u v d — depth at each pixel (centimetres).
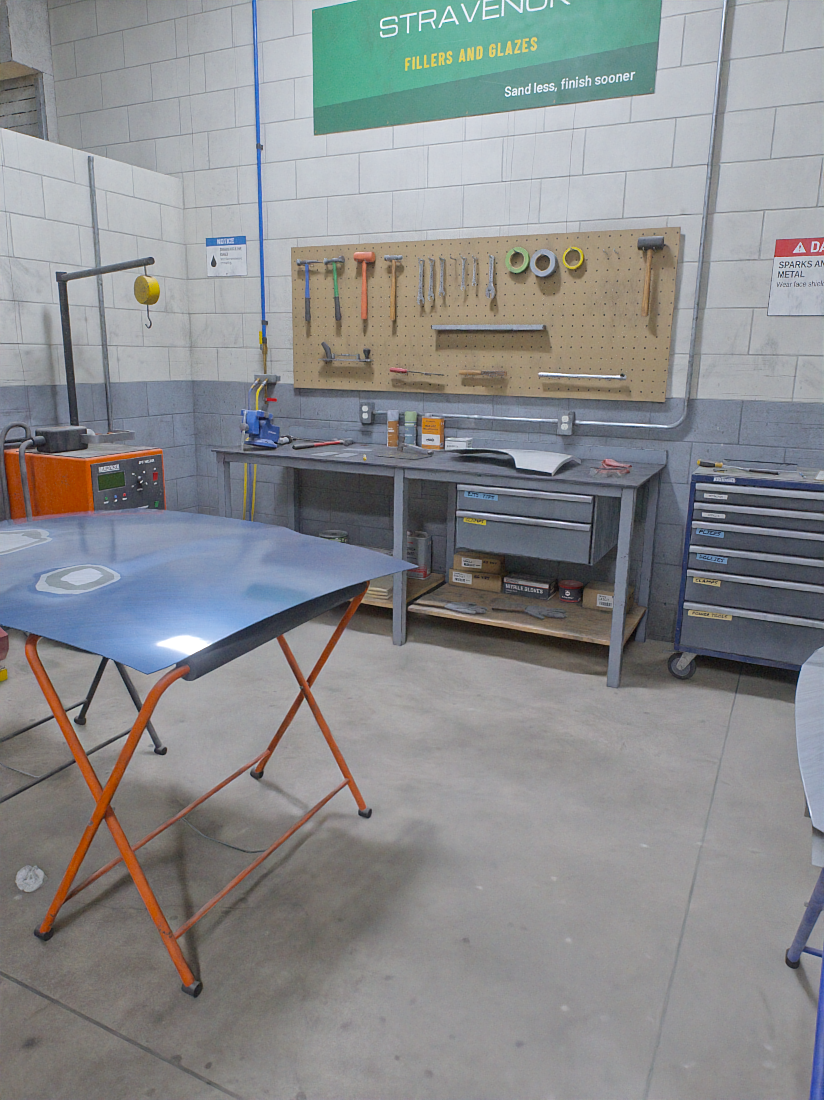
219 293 475.9
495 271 395.6
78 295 415.6
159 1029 167.1
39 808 246.7
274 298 459.4
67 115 499.0
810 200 332.2
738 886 215.2
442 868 220.8
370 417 441.8
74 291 413.1
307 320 443.8
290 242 447.0
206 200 466.1
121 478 366.9
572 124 367.6
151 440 474.8
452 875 217.9
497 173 387.6
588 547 335.7
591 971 184.7
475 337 407.5
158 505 390.6
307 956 187.9
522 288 391.4
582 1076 157.7
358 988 178.7
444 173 399.3
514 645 391.2
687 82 343.2
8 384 385.4
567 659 374.2
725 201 346.3
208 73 447.6
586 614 380.3
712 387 364.5
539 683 346.3
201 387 497.0
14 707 315.6
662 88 348.0
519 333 396.8
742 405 360.5
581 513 333.9
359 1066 159.2
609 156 363.4
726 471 331.8
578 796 258.0
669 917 202.9
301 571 202.5
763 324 349.8
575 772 272.8
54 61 494.6
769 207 339.4
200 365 493.7
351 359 436.5
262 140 441.3
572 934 196.4
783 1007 175.3
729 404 362.8
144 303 344.9
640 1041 166.0
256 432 404.7
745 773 273.8
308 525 482.7
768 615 321.1
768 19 325.5
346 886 212.8
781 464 340.3
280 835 234.8
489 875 218.2
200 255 476.2
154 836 214.7
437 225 406.6
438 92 391.5
